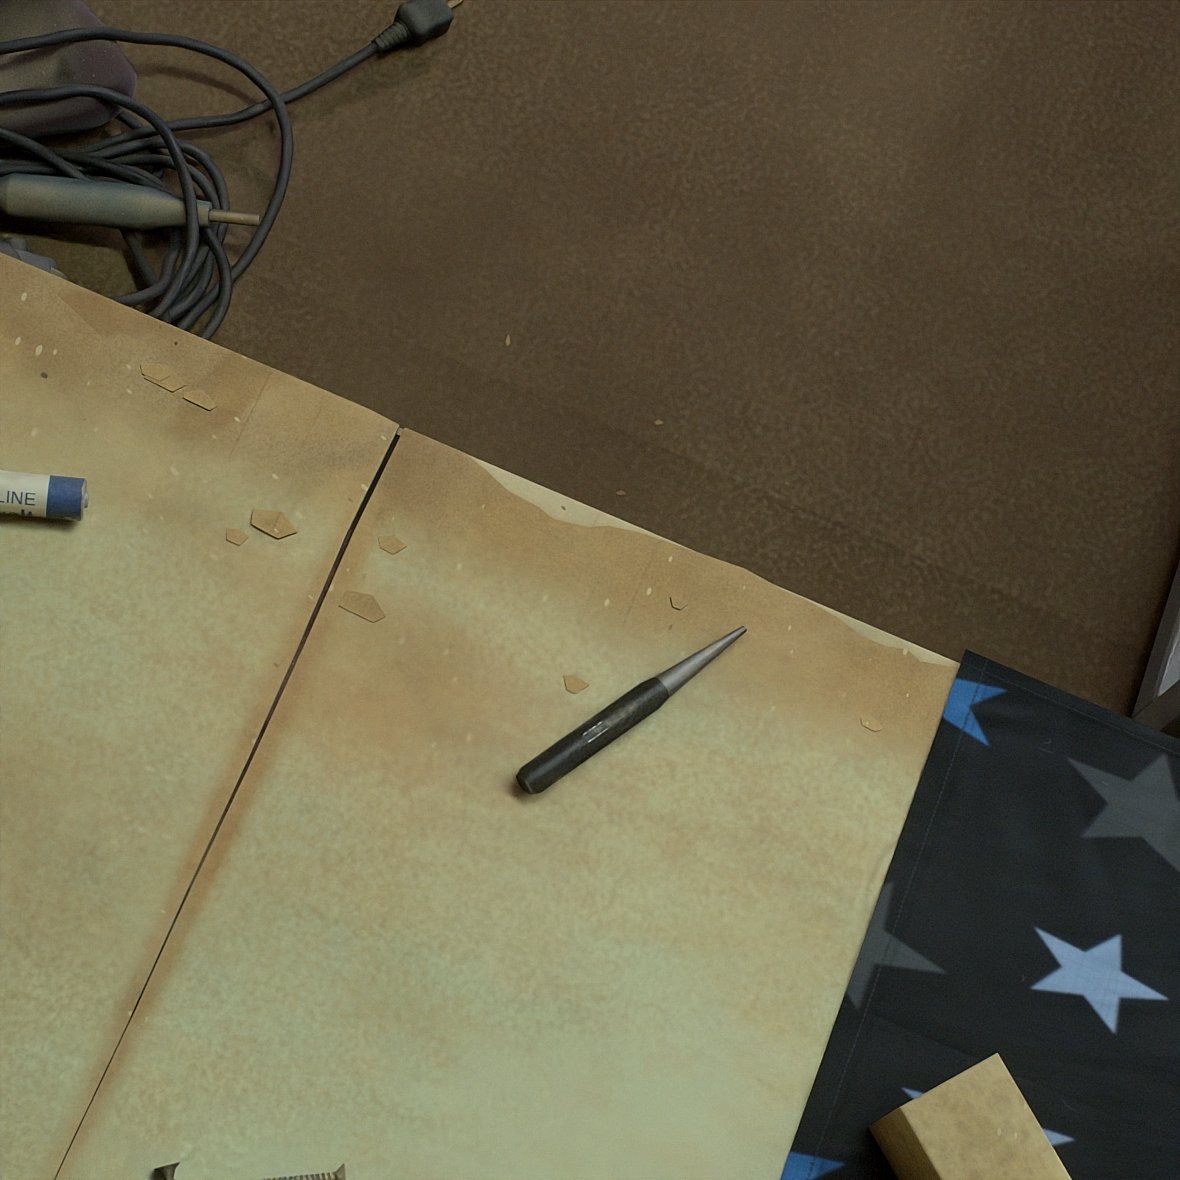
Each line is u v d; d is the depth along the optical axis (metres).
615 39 2.029
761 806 0.911
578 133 1.994
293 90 1.947
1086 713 0.943
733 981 0.887
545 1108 0.862
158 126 1.869
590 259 1.957
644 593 0.932
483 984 0.872
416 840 0.886
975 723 0.934
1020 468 1.957
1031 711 0.940
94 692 0.885
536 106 1.996
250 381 0.935
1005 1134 0.843
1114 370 2.001
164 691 0.889
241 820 0.878
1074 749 0.937
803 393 1.948
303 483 0.925
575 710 0.912
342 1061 0.856
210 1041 0.850
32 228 1.889
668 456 1.911
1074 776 0.934
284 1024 0.856
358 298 1.913
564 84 2.007
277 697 0.896
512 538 0.931
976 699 0.938
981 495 1.943
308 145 1.951
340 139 1.957
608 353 1.932
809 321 1.970
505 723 0.906
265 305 1.899
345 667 0.904
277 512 0.918
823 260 1.991
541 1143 0.857
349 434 0.934
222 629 0.900
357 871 0.879
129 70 1.884
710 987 0.885
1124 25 2.116
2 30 1.861
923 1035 0.890
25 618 0.890
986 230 2.025
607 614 0.927
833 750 0.923
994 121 2.062
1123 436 1.981
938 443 1.952
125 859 0.867
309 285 1.910
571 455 1.898
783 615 0.938
